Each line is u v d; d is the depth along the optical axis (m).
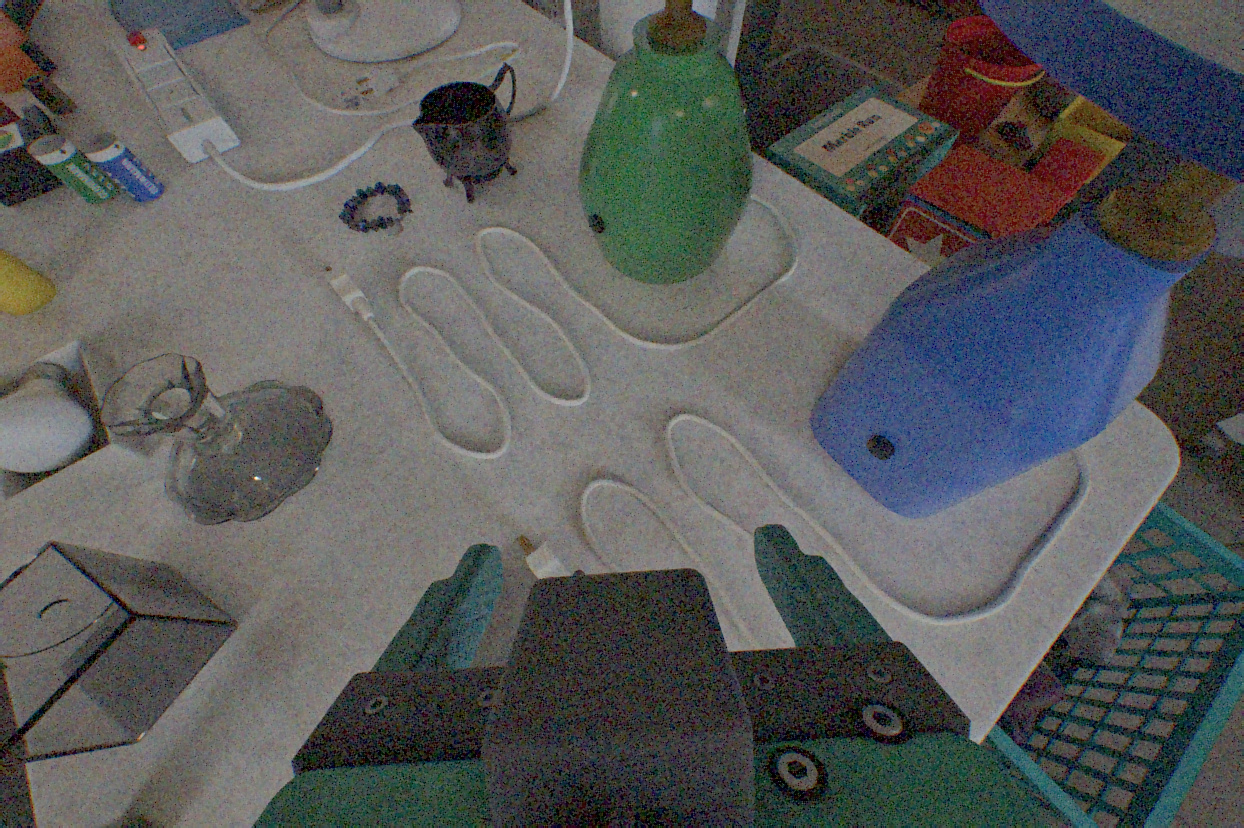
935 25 2.104
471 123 0.436
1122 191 0.193
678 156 0.338
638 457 0.369
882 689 0.083
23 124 0.508
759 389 0.396
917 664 0.088
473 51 0.641
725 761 0.053
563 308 0.439
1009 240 0.245
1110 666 0.856
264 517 0.351
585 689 0.059
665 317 0.433
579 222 0.492
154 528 0.348
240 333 0.431
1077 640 0.900
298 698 0.297
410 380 0.398
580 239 0.481
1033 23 0.116
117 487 0.363
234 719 0.292
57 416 0.341
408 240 0.483
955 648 0.305
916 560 0.330
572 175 0.527
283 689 0.299
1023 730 0.811
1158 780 0.654
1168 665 0.941
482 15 0.699
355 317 0.438
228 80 0.626
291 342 0.425
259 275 0.464
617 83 0.334
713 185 0.357
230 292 0.454
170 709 0.295
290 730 0.289
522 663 0.065
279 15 0.697
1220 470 1.127
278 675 0.303
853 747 0.072
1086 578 0.323
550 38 0.665
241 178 0.519
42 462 0.339
